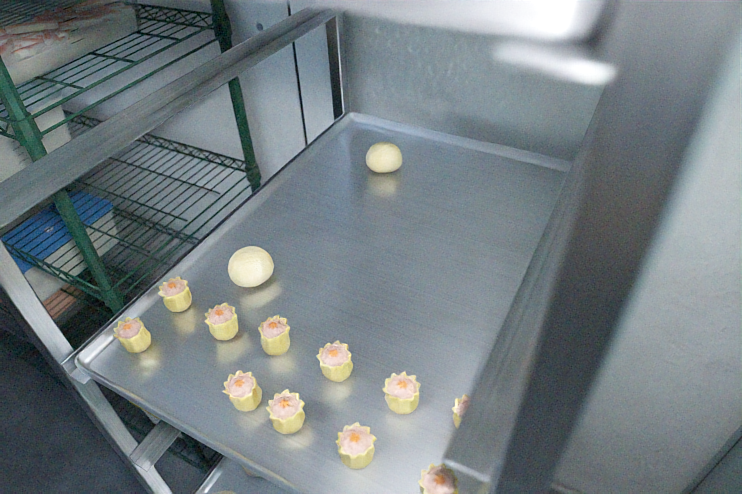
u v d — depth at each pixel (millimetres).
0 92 670
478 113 895
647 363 1054
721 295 881
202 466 1387
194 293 666
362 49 925
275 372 573
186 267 697
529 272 375
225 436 517
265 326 578
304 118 1093
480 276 671
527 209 769
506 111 868
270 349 579
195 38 1097
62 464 1598
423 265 689
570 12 124
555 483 1485
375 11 148
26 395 1791
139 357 593
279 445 509
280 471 489
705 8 99
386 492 471
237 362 584
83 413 1734
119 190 1655
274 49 706
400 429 517
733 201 776
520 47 131
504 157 874
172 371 578
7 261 481
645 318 989
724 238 818
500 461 242
